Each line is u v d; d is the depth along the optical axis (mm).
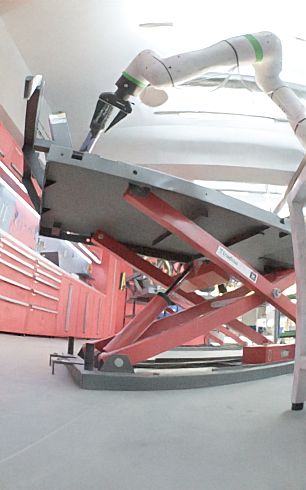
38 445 271
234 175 3601
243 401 622
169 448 326
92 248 5410
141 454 299
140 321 1129
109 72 2765
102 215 1275
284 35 1579
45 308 3144
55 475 200
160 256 1728
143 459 282
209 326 1032
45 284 3155
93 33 2153
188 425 443
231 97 3027
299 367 490
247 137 3515
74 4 1712
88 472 225
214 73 2469
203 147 3523
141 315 1147
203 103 3213
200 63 678
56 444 290
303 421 381
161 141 3629
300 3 1352
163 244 1508
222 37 2122
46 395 554
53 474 201
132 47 2382
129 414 504
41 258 3046
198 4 1727
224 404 604
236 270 1072
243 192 4566
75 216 1300
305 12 1444
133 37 2236
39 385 642
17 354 1167
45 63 2518
